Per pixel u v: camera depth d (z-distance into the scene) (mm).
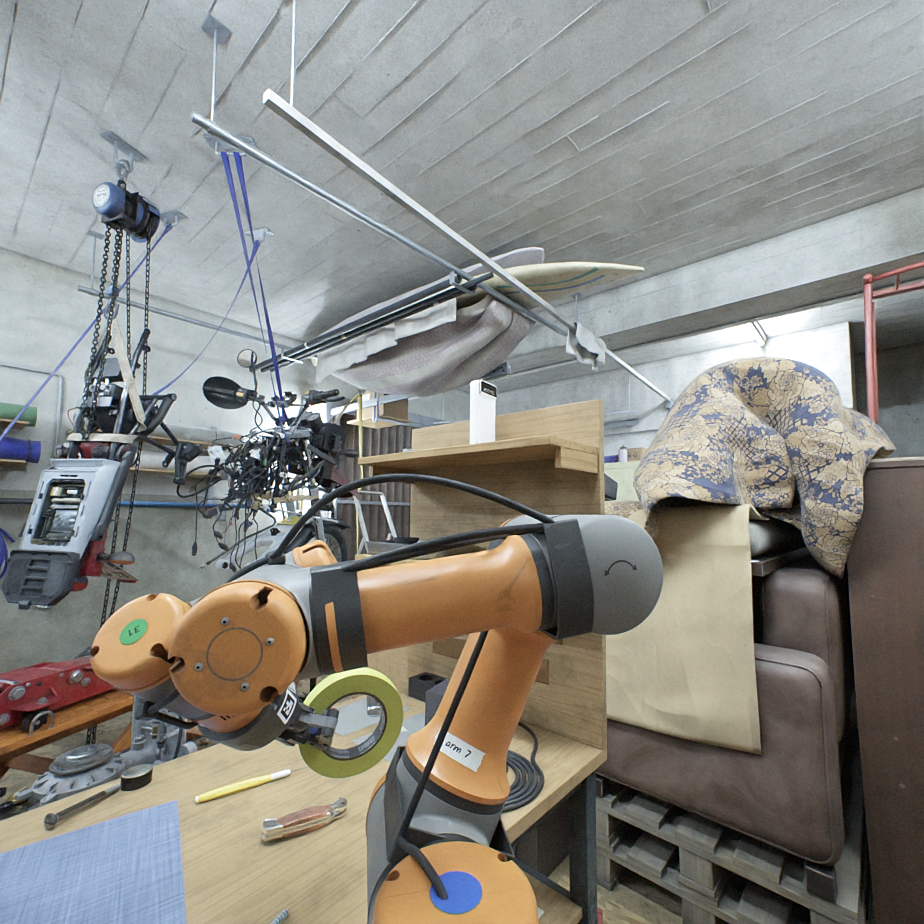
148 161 2220
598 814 1615
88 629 3203
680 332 3352
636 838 1800
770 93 1832
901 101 1875
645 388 5006
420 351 3168
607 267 2378
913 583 1308
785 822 1252
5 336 2975
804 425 1426
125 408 1989
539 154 2138
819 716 1233
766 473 1481
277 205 2514
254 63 1733
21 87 1866
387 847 312
